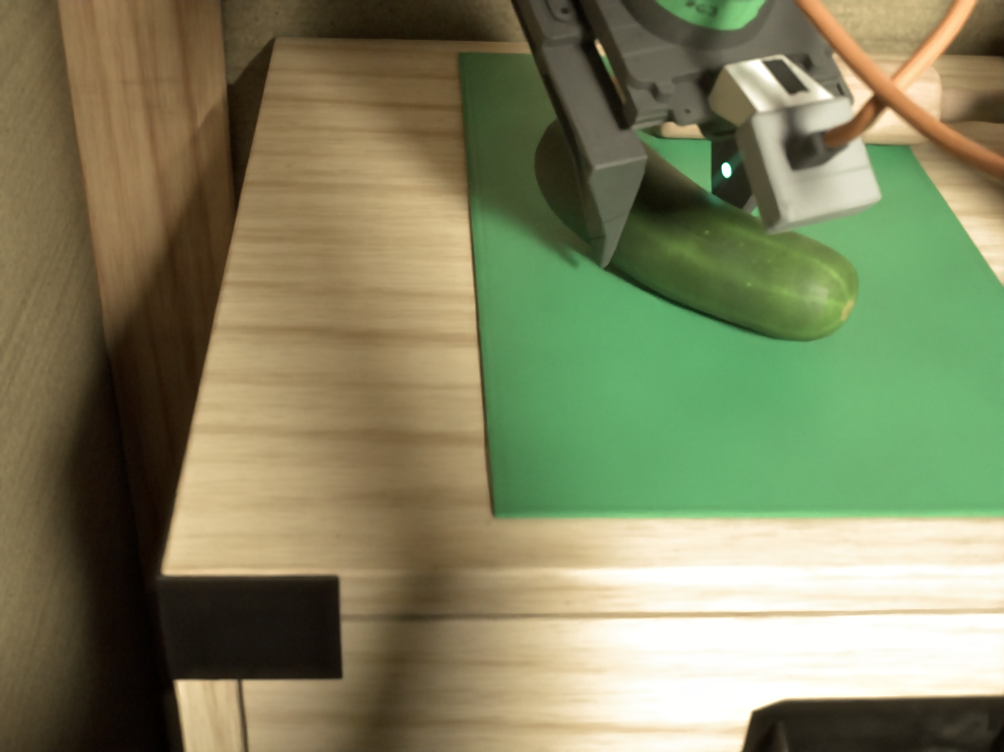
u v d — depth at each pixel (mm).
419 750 455
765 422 472
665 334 515
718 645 433
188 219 812
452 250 563
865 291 548
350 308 523
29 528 687
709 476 447
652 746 461
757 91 424
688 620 425
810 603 423
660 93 443
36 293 698
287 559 408
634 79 443
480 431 464
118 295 841
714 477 446
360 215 584
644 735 457
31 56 683
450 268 552
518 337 509
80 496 797
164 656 1036
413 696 439
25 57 672
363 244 564
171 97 764
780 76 431
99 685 849
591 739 457
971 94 651
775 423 472
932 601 426
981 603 428
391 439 458
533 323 517
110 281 834
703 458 454
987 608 430
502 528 424
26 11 673
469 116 667
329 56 726
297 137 644
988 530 434
